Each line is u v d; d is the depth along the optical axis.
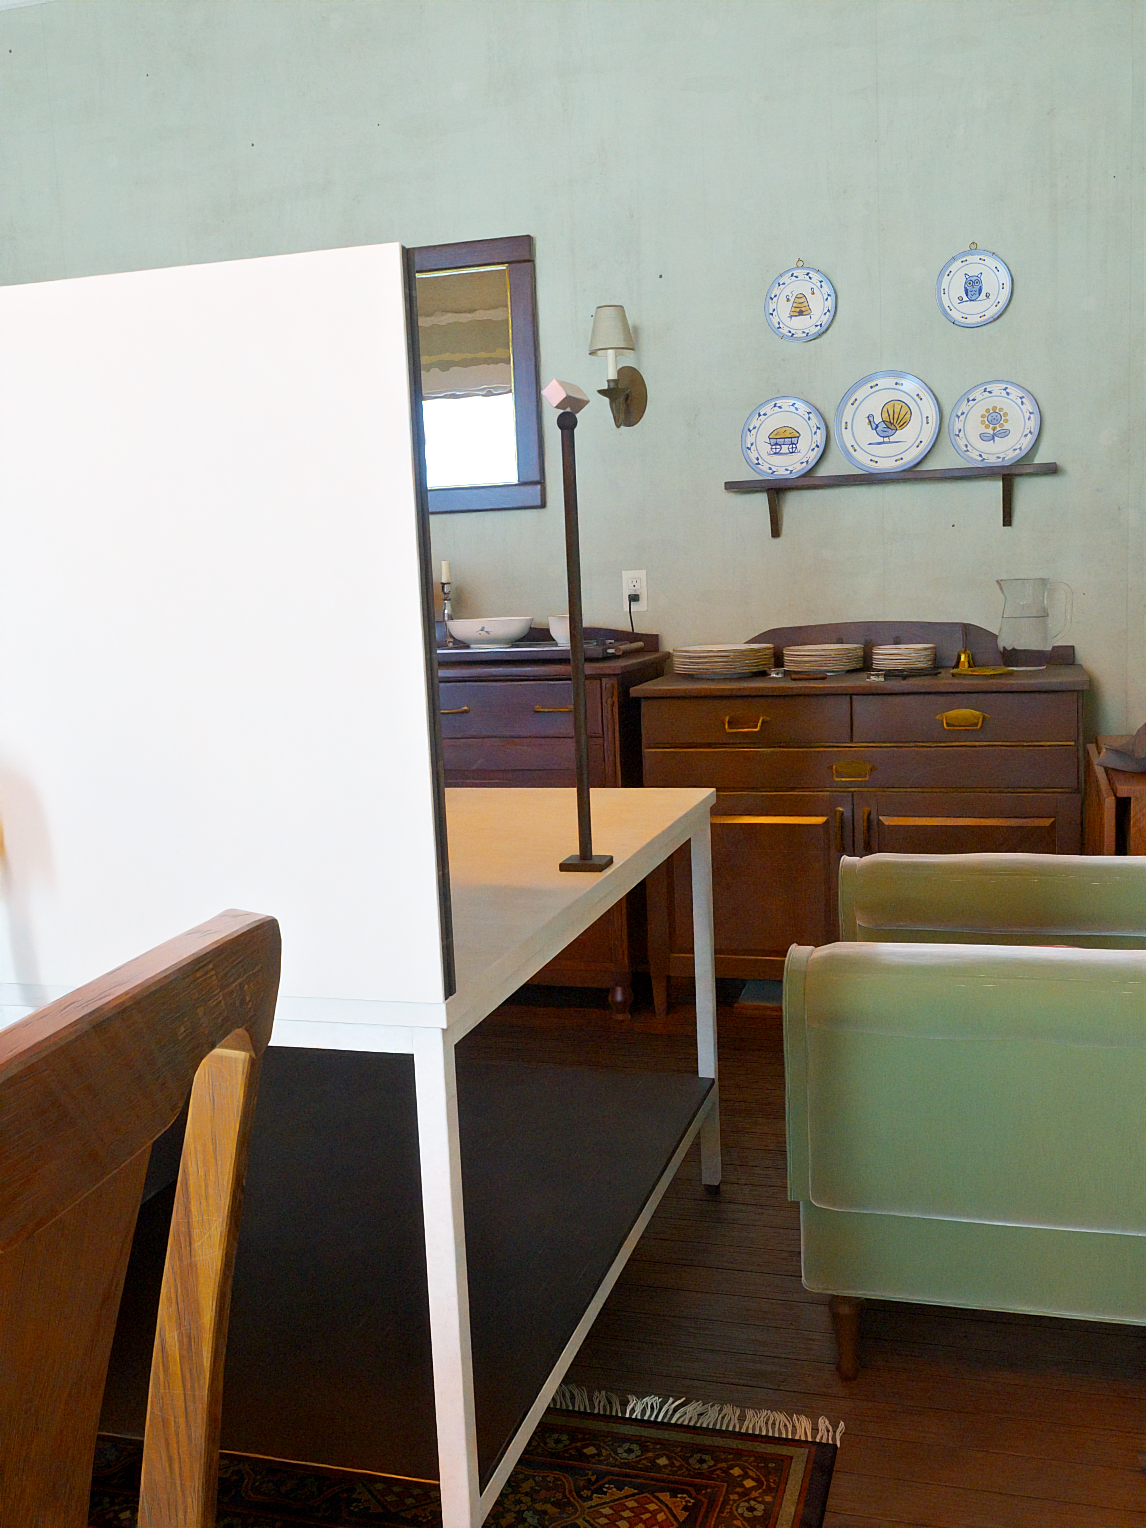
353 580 1.328
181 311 1.338
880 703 3.437
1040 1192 1.874
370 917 1.373
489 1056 3.496
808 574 3.908
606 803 2.488
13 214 4.427
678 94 3.824
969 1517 1.753
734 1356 2.130
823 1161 1.955
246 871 1.404
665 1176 2.270
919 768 3.433
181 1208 0.803
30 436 1.401
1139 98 3.521
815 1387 2.041
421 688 1.325
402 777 1.343
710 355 3.898
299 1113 2.551
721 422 3.916
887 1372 2.071
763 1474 1.841
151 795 1.421
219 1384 0.830
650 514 4.006
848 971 1.920
